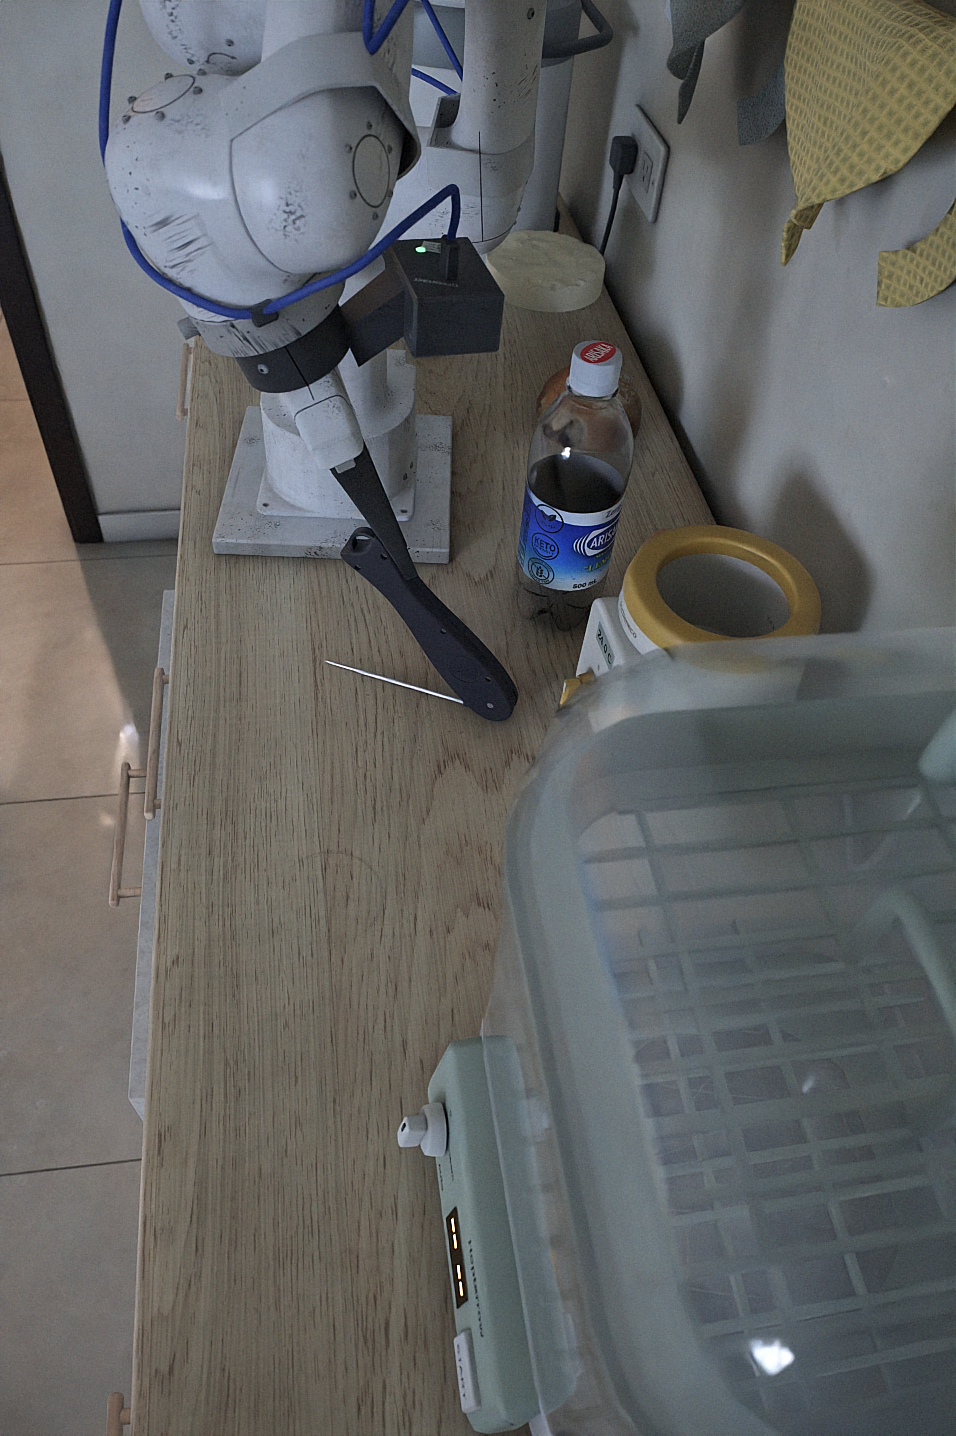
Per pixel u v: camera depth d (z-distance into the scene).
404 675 0.730
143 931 0.783
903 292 0.553
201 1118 0.519
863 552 0.659
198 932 0.588
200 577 0.782
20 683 1.791
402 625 0.762
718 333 0.865
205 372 0.967
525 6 0.534
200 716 0.692
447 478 0.857
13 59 1.369
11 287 1.609
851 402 0.658
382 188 0.408
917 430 0.587
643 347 1.063
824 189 0.487
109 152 0.406
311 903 0.605
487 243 0.661
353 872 0.621
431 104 0.961
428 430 0.901
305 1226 0.489
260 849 0.627
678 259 0.943
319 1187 0.502
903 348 0.594
